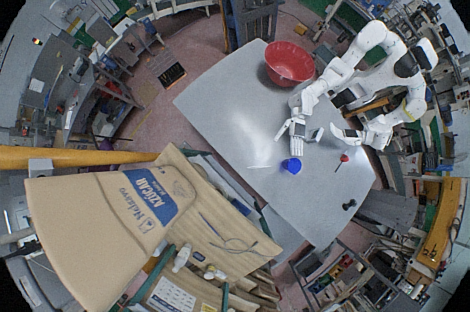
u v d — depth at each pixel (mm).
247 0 690
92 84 539
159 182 311
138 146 1368
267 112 568
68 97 542
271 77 506
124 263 92
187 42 1435
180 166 502
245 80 576
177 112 1385
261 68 579
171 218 263
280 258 1243
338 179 554
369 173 555
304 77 495
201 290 348
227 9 701
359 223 889
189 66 1413
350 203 515
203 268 479
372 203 604
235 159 560
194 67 1411
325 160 559
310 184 554
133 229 157
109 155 380
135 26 789
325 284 756
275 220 1303
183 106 570
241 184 1351
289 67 559
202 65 1412
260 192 553
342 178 555
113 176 193
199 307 256
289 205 550
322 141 563
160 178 330
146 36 1459
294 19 1470
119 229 131
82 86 542
